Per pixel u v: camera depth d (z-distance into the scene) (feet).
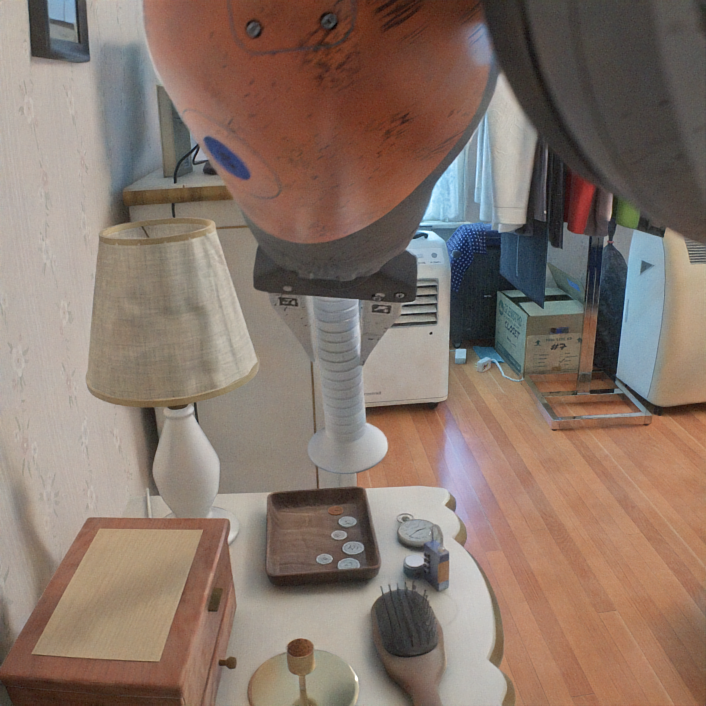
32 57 2.524
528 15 0.468
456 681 1.975
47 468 2.602
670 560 6.365
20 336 2.408
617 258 10.579
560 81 0.456
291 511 2.833
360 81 0.680
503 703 1.909
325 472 4.558
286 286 1.453
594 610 5.788
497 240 11.270
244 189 0.920
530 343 10.363
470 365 11.233
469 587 2.379
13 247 2.365
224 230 3.922
